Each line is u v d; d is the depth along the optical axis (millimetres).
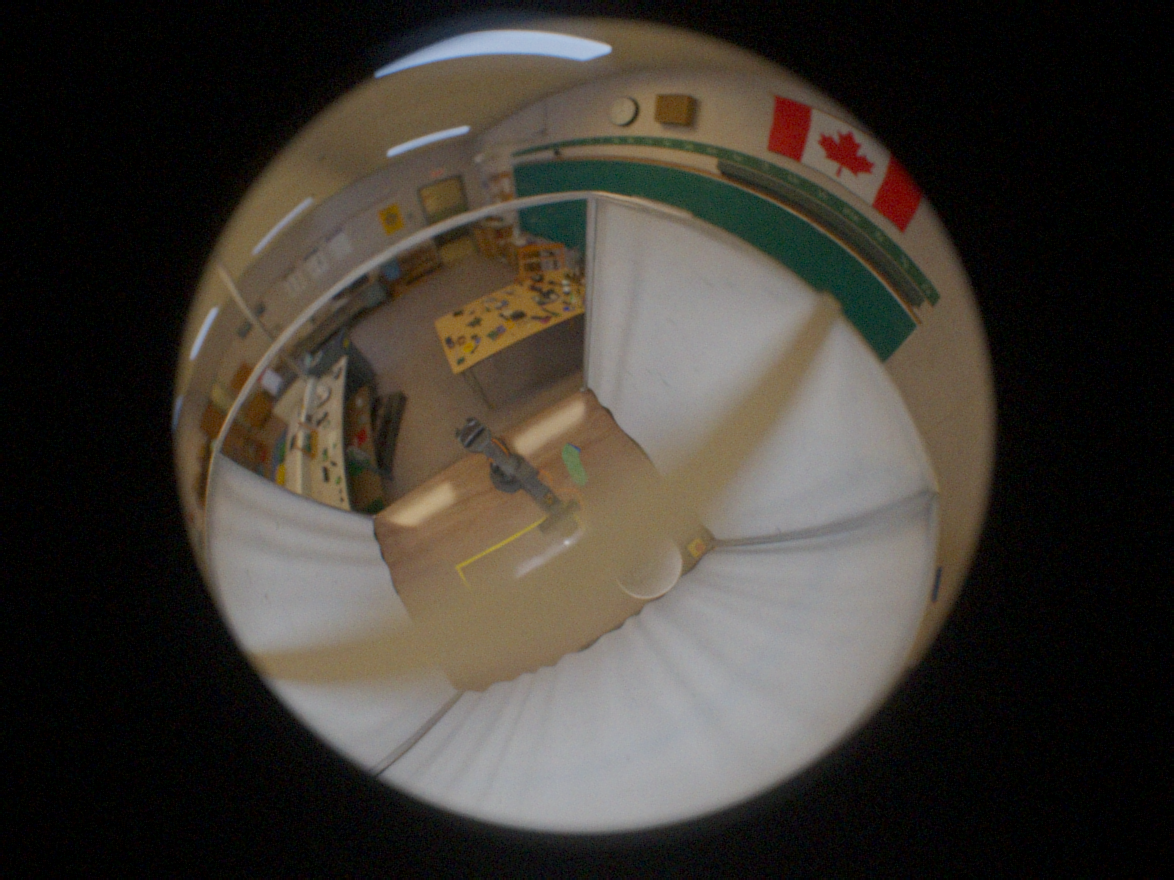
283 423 2072
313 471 1068
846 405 258
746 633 310
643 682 354
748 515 670
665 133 659
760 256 254
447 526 960
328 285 2276
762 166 465
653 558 58
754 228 825
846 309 627
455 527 961
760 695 122
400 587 773
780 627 245
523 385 2379
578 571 57
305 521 445
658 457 73
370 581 637
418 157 1557
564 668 582
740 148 456
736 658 257
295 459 1087
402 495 1783
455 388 2362
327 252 1765
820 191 318
